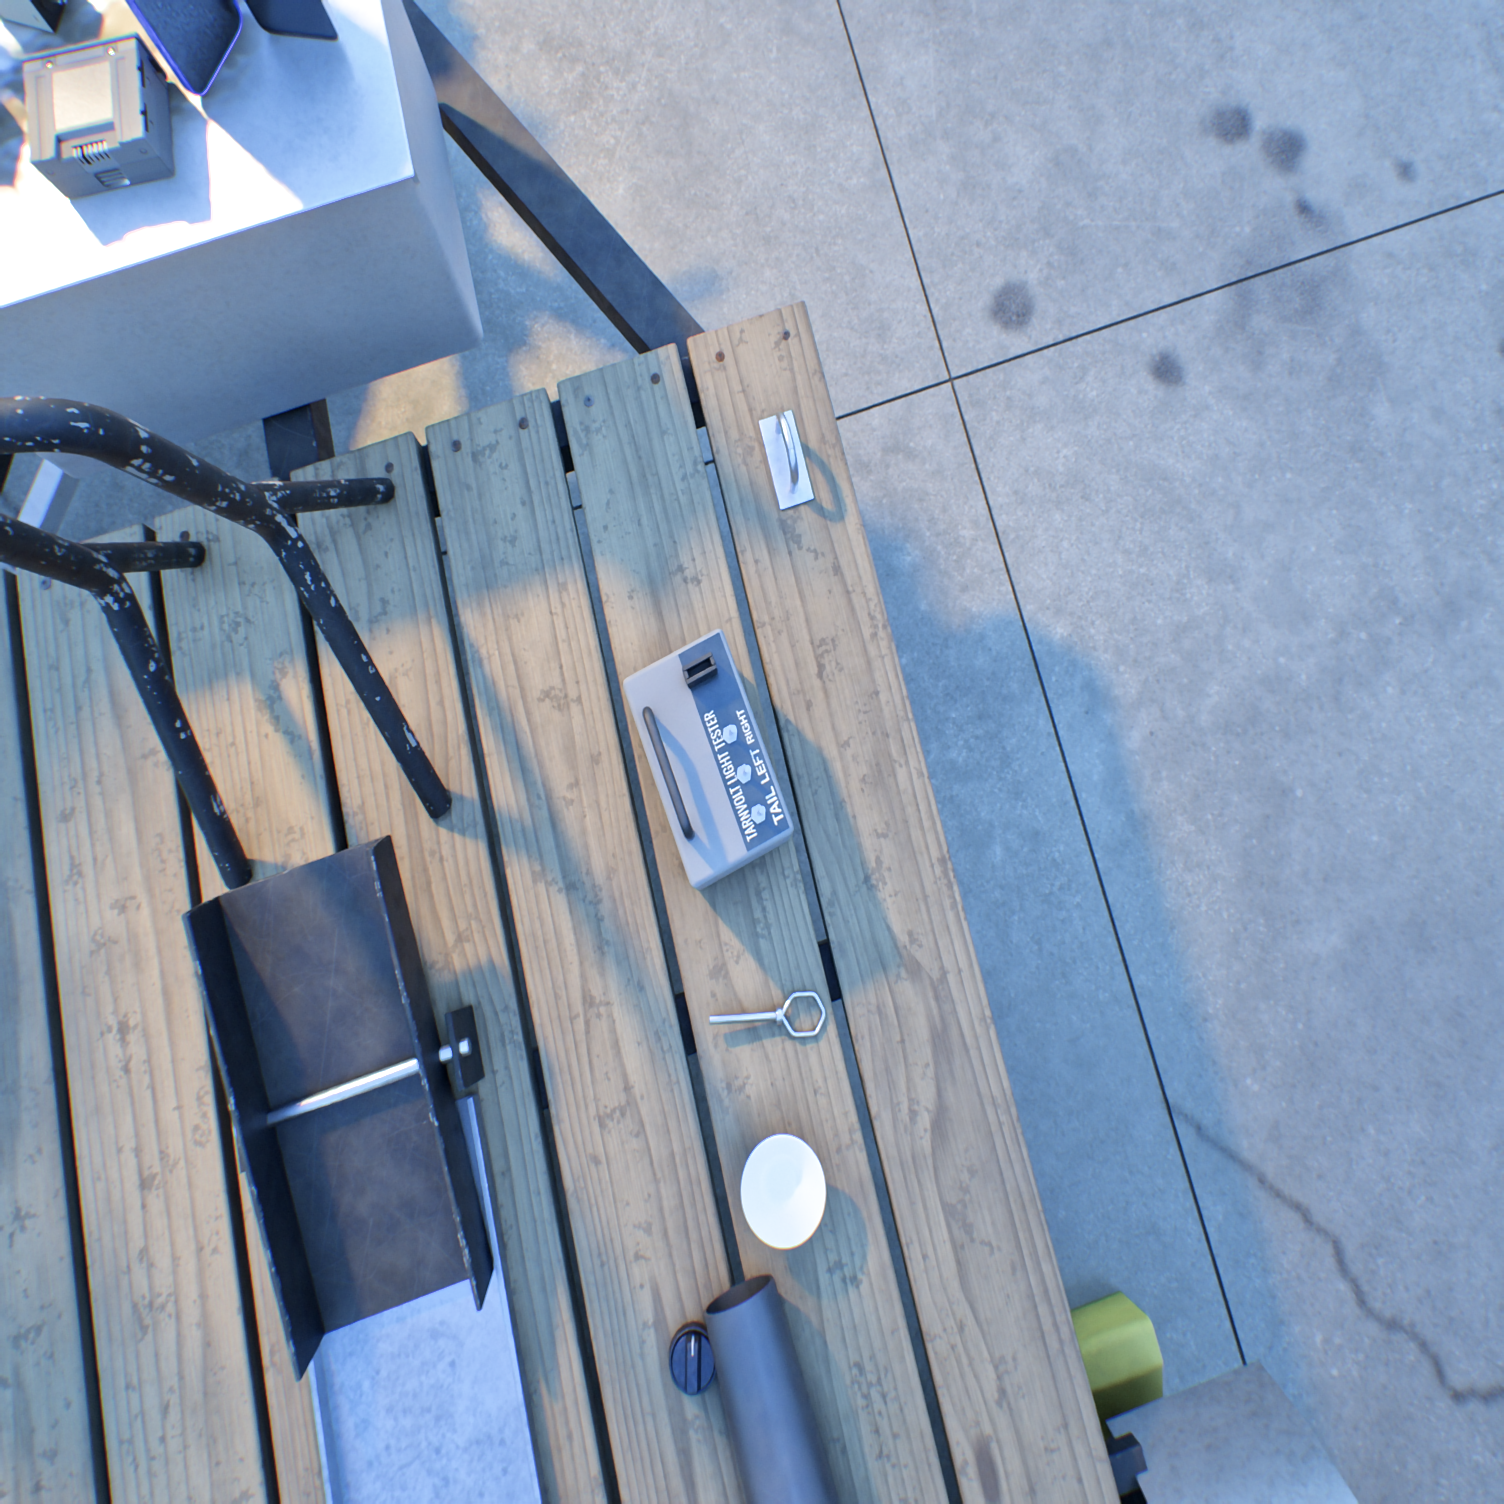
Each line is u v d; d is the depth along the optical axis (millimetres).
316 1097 892
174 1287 925
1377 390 1541
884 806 998
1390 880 1391
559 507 1057
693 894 984
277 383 1051
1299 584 1480
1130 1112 1336
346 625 876
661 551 1047
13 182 852
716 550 1047
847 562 1043
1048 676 1458
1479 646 1456
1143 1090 1341
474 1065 930
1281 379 1547
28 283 835
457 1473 894
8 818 1002
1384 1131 1325
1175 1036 1354
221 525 1056
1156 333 1567
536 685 1023
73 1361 914
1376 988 1362
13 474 1552
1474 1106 1330
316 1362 899
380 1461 896
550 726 1016
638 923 980
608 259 1153
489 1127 947
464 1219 866
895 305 1585
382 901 845
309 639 1051
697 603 1037
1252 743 1433
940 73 1671
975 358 1564
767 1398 831
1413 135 1631
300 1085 900
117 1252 931
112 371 953
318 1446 880
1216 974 1370
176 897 988
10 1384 911
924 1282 920
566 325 1588
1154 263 1592
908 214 1618
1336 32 1674
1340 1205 1308
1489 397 1535
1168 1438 946
